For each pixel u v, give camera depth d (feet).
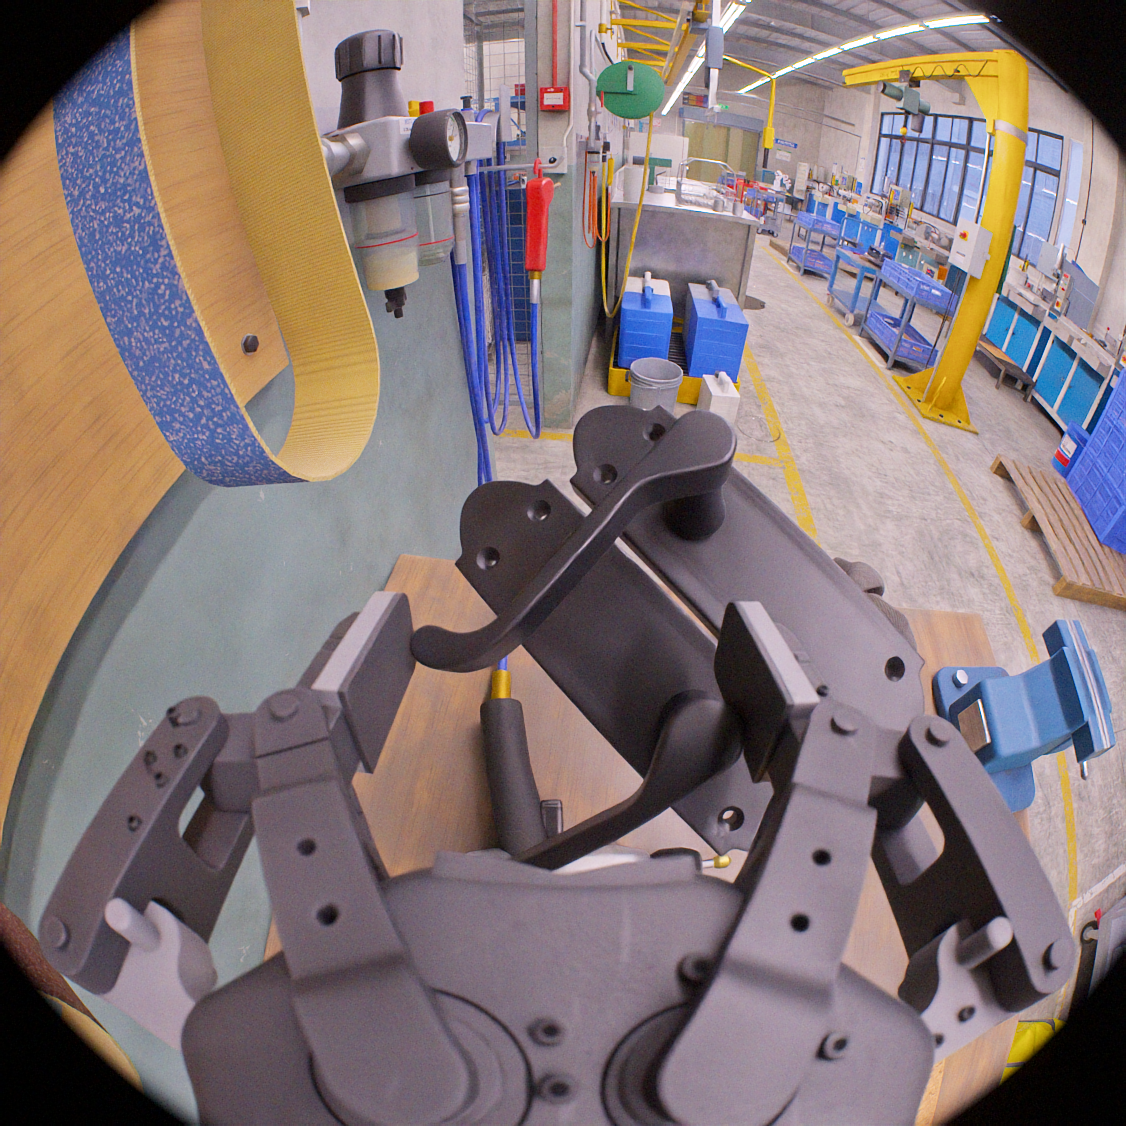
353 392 0.620
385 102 0.564
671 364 6.633
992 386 9.851
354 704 0.246
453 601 1.466
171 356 0.321
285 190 0.411
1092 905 1.490
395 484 1.531
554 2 2.351
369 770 0.263
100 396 0.381
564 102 3.333
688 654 0.462
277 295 0.534
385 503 1.475
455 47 1.031
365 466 1.311
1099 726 0.624
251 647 0.865
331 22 0.467
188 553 0.667
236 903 0.687
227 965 0.577
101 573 0.425
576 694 0.470
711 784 0.418
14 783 0.236
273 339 0.731
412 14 0.700
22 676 0.271
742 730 0.285
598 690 0.469
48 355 0.272
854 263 9.866
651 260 7.610
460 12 0.919
